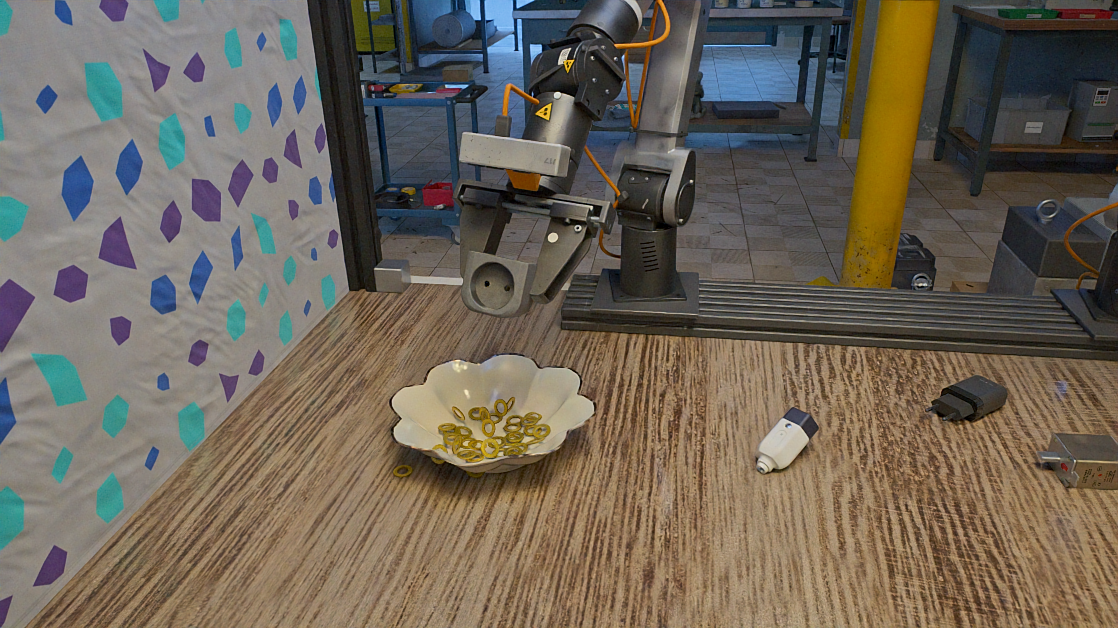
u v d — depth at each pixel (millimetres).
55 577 608
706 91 6301
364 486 722
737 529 659
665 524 667
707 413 817
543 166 643
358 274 1110
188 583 618
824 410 817
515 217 3648
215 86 779
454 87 3359
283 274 933
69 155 600
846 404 826
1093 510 668
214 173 786
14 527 567
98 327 640
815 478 717
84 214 618
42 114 572
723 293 1008
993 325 916
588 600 593
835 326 930
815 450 755
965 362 898
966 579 602
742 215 3601
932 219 3498
